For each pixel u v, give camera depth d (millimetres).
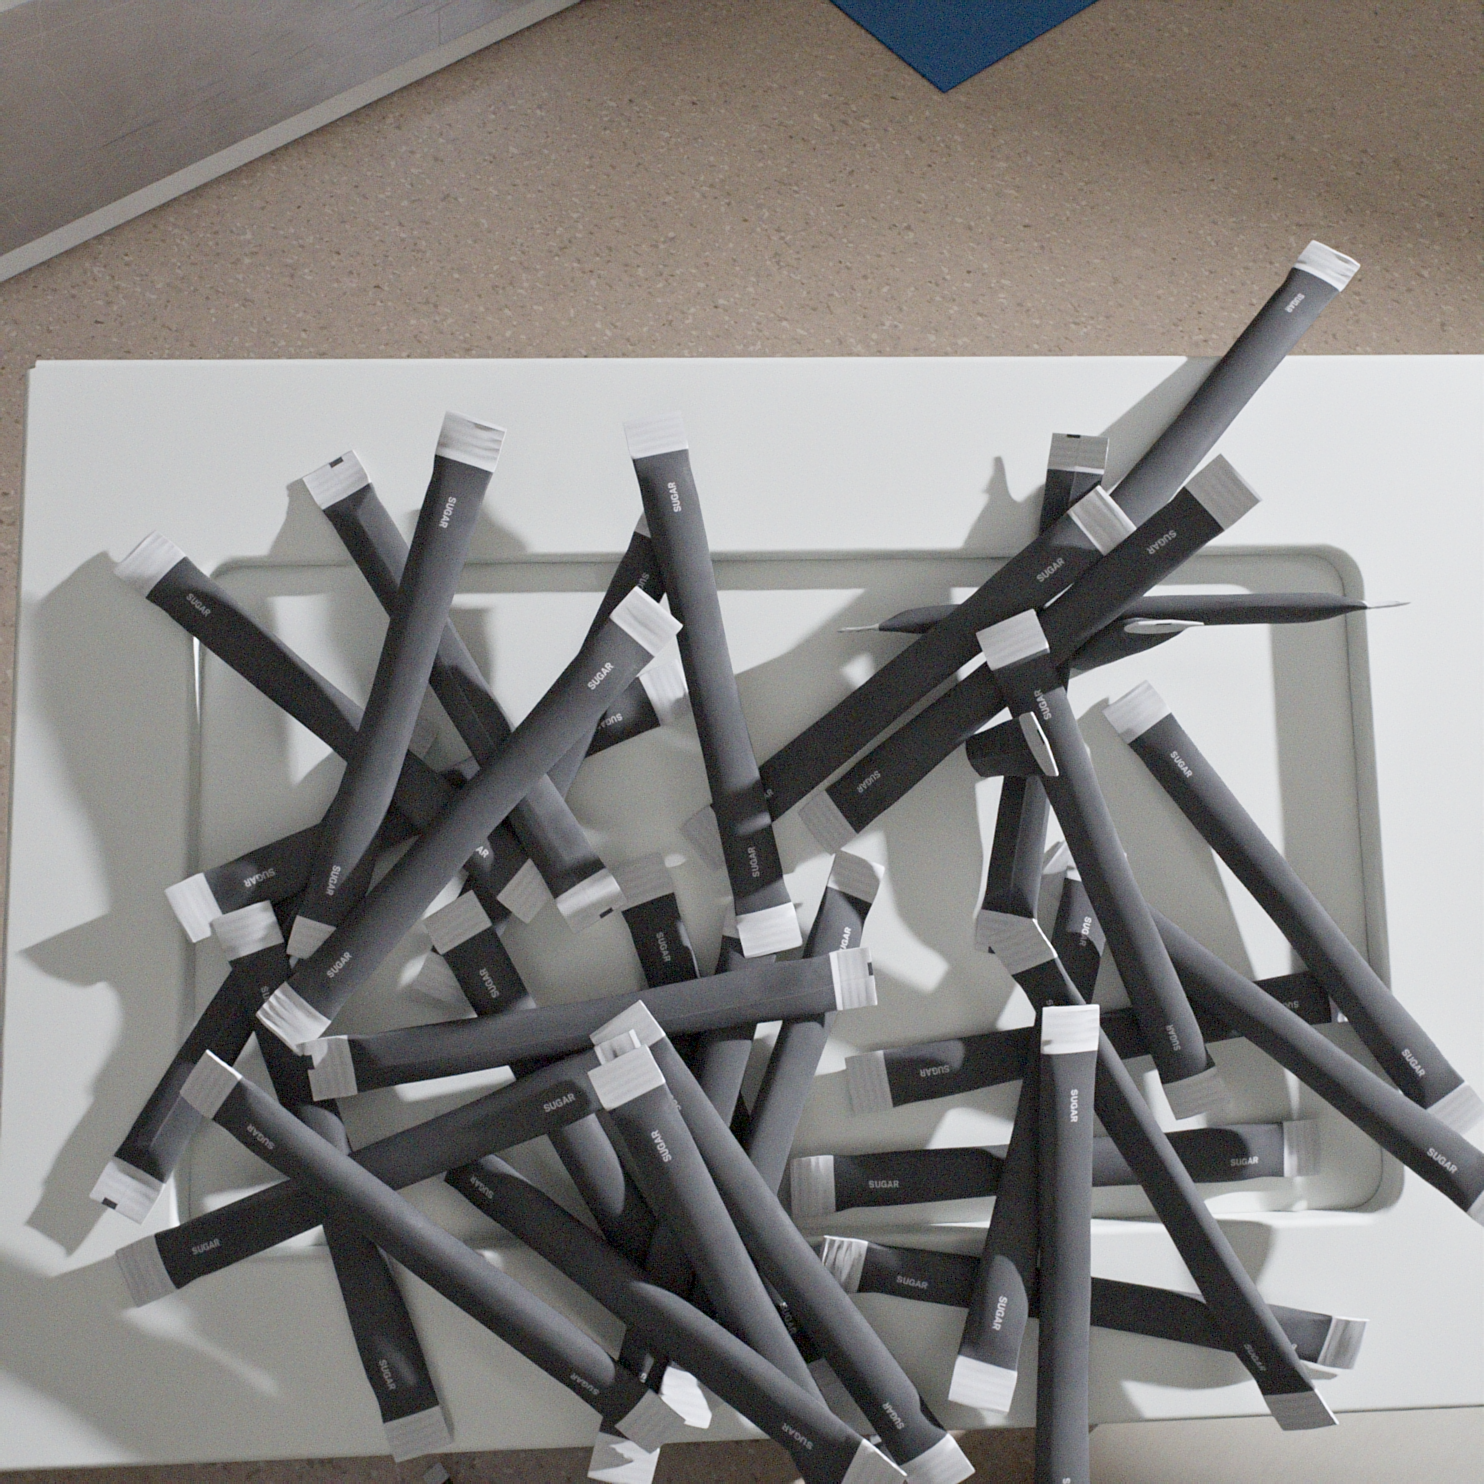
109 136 992
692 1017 259
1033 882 278
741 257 1073
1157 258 1089
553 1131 262
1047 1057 256
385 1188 247
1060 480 282
